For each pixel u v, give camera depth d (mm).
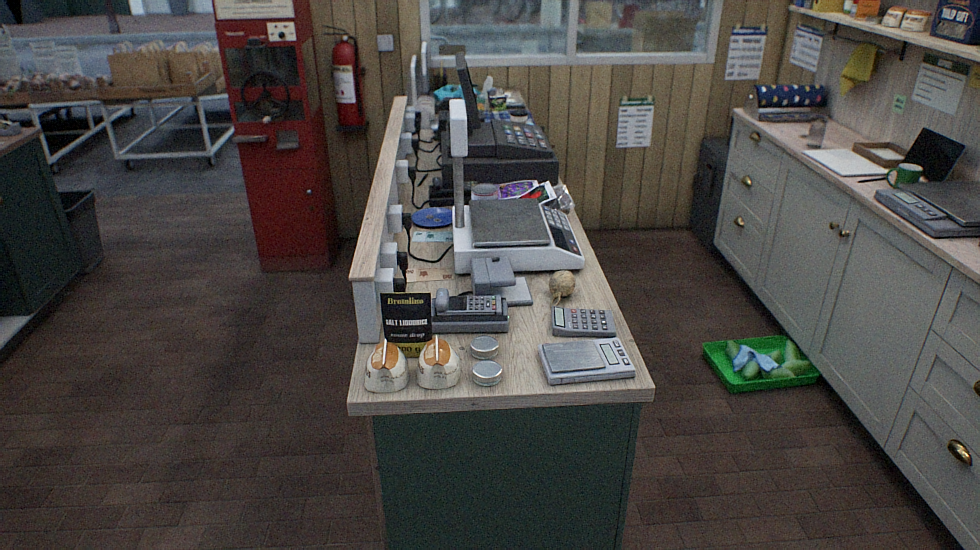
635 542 2134
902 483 2341
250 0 3102
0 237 2982
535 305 1679
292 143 3466
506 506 1527
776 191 3075
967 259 1935
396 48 3638
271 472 2413
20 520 2208
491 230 1833
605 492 1528
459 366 1417
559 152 3998
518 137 2438
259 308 3435
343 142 3874
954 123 2467
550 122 3903
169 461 2465
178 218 4479
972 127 2380
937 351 2062
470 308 1553
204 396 2801
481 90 3783
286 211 3611
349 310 3415
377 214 1740
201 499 2298
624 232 4243
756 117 3268
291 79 3518
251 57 3556
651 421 2650
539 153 2367
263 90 3291
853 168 2609
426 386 1378
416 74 3539
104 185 5059
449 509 1519
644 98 3869
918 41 2341
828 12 2994
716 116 3954
